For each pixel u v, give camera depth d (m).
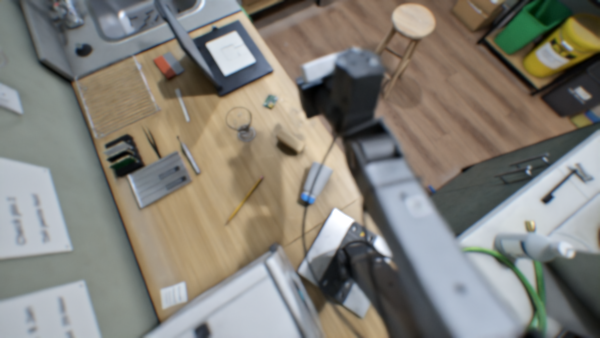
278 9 2.009
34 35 0.644
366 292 0.340
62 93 0.660
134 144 0.634
